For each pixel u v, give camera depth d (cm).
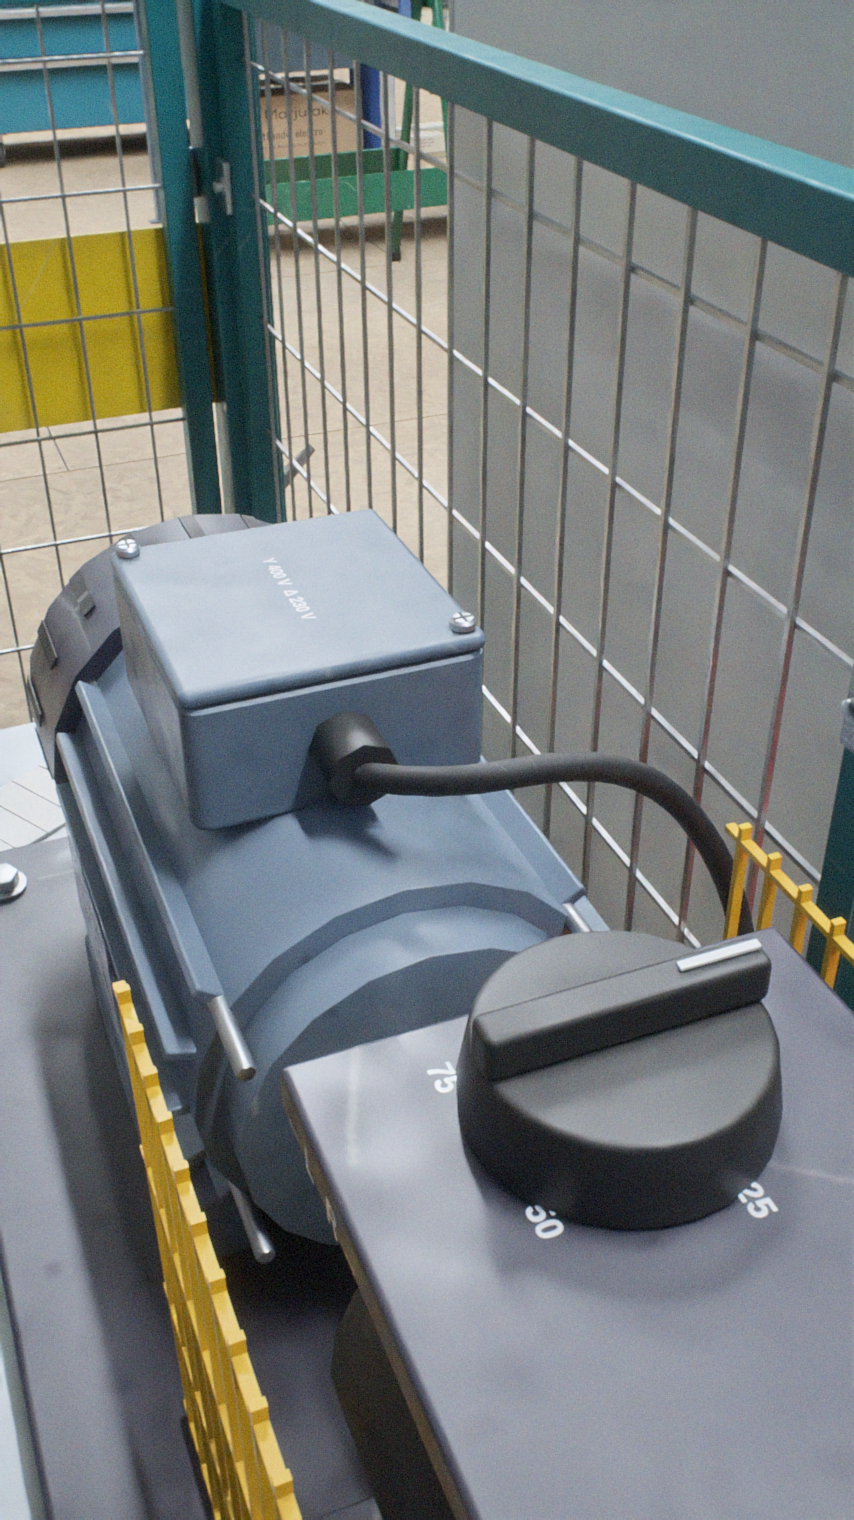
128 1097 53.4
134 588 45.8
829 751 81.8
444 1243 26.3
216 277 123.8
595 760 40.1
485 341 79.1
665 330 88.8
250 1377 25.9
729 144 53.5
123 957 47.8
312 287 420.6
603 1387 24.0
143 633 44.8
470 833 44.1
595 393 99.1
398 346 376.0
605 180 91.7
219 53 112.5
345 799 41.9
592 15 89.0
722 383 84.1
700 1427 23.4
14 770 76.8
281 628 43.6
